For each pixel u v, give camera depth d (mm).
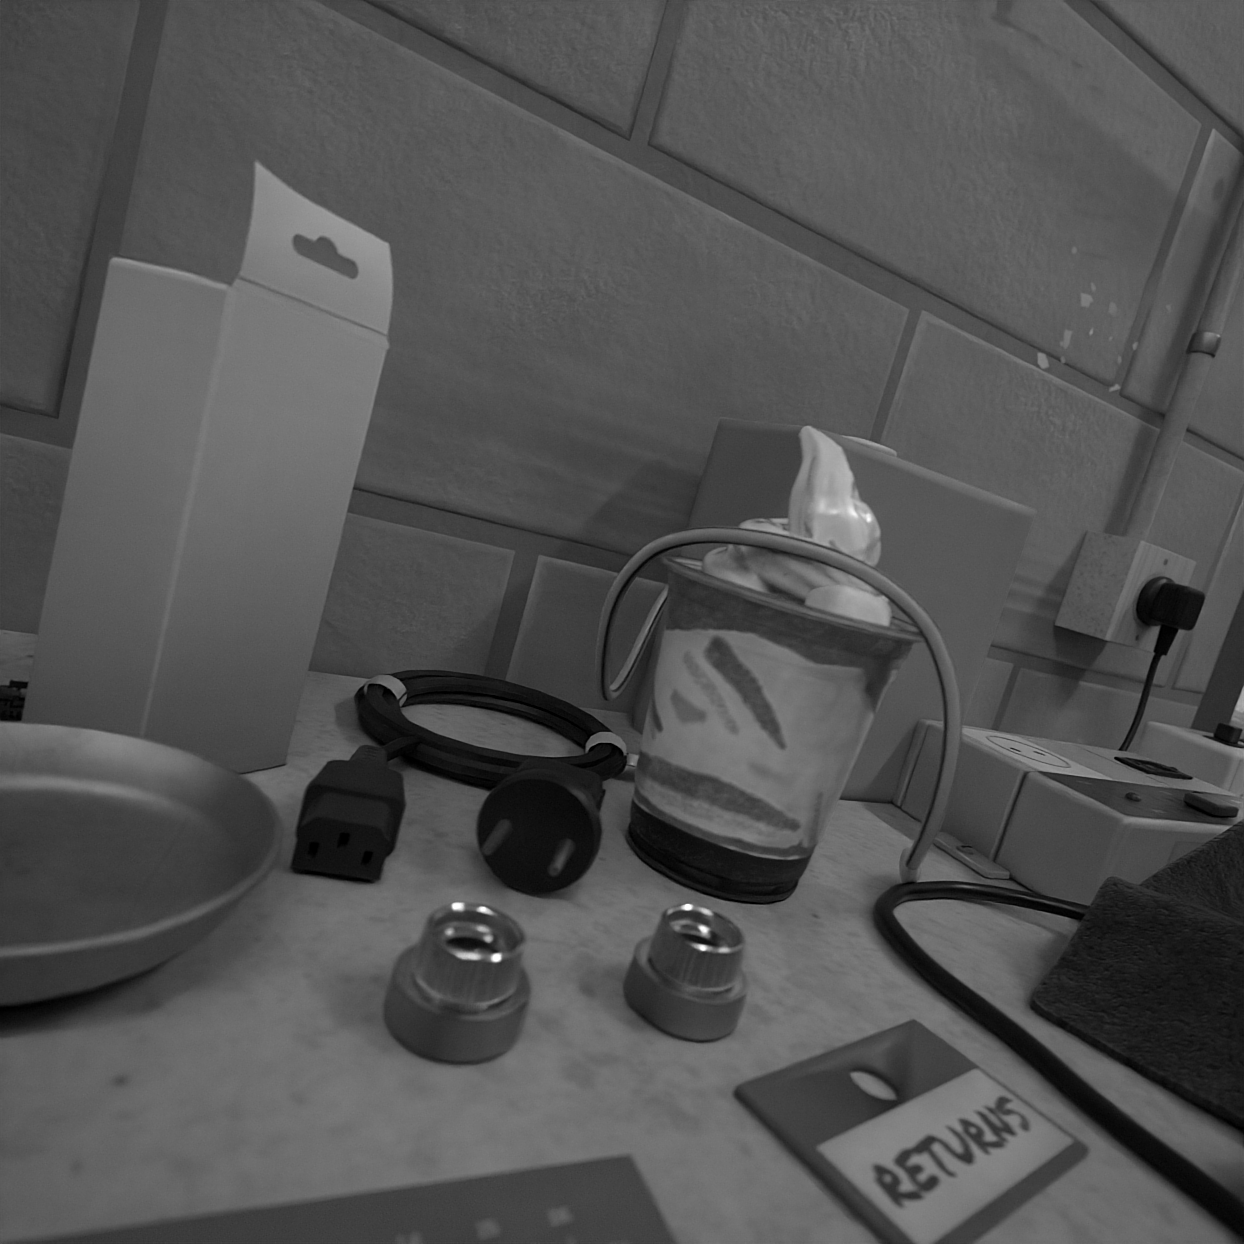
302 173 355
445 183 381
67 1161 132
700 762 279
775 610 262
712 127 431
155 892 191
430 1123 159
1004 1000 273
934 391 538
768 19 430
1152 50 551
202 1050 161
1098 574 625
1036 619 639
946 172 502
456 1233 135
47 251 323
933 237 510
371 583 411
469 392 409
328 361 257
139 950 157
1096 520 641
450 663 439
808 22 440
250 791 217
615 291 429
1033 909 347
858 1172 174
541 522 442
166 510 233
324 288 248
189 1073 155
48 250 323
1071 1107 224
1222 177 611
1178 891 359
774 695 269
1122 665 703
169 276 232
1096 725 709
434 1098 166
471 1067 177
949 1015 254
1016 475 591
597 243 419
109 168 327
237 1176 138
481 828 252
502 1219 140
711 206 442
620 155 414
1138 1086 244
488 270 399
